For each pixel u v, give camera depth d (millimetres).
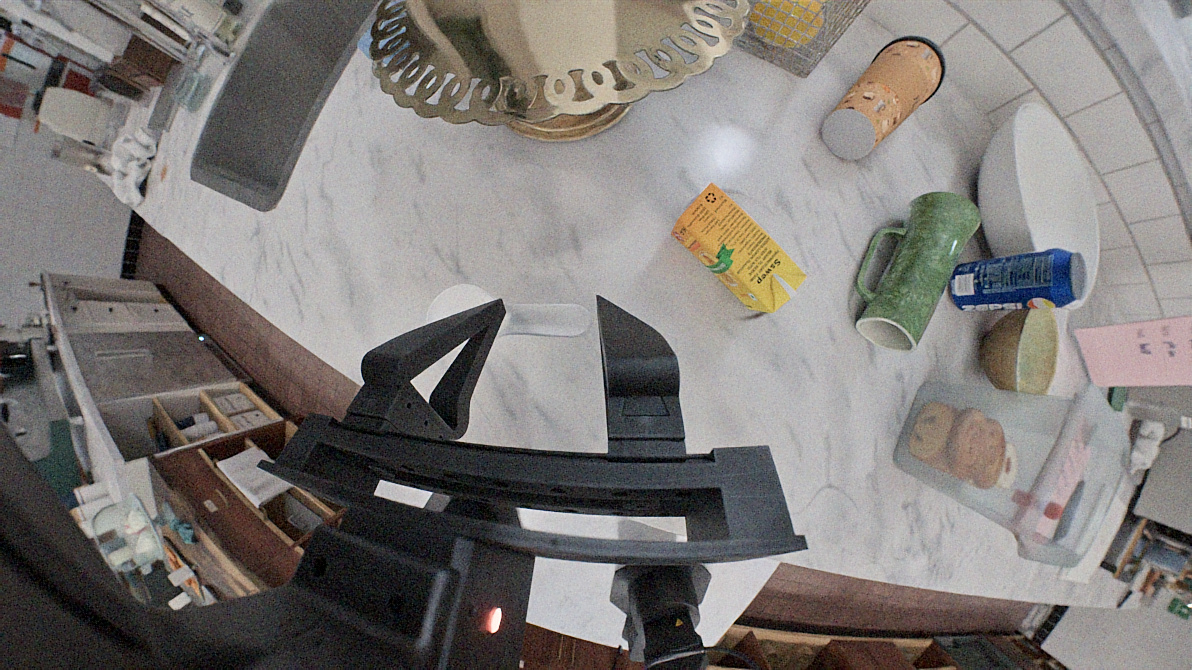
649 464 57
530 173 233
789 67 203
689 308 232
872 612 1153
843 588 1157
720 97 214
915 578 231
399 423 77
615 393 70
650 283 233
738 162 219
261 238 261
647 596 384
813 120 207
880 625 1155
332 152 245
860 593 1151
